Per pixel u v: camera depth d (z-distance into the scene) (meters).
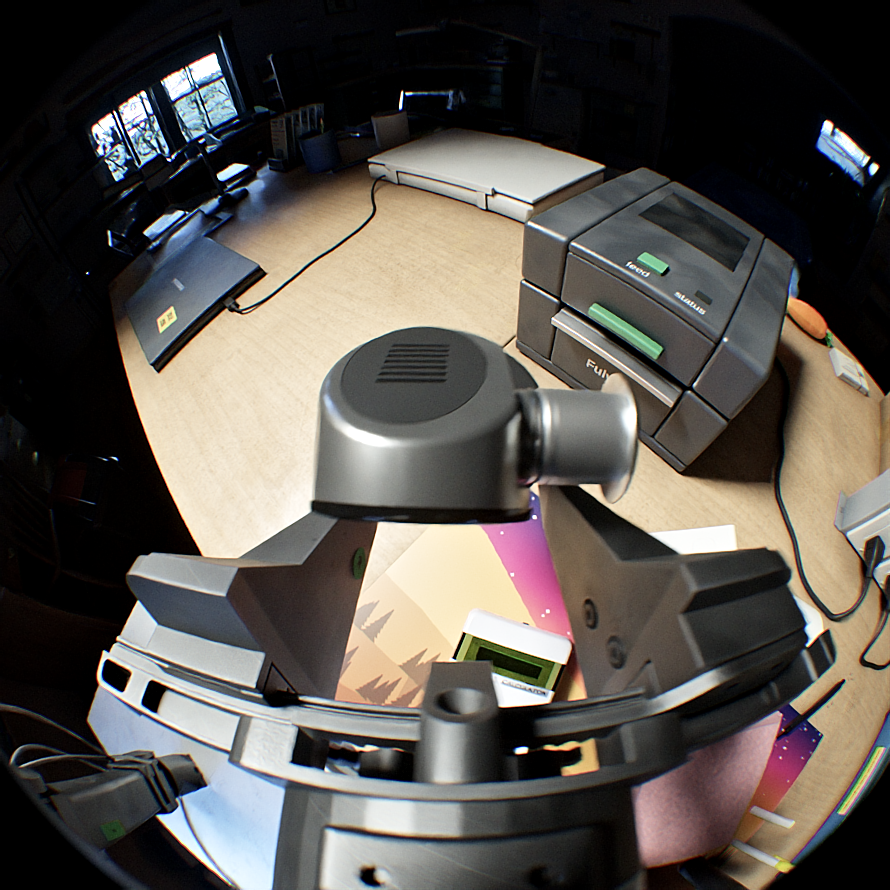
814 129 1.043
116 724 0.286
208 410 0.379
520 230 0.469
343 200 0.567
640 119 1.597
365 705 0.057
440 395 0.069
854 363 0.316
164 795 0.175
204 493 0.333
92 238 1.559
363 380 0.074
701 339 0.193
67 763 0.383
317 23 1.394
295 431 0.353
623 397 0.072
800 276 1.730
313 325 0.416
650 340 0.226
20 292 1.124
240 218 0.610
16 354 1.267
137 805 0.115
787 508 0.268
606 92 1.559
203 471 0.345
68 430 1.571
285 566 0.067
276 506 0.321
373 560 0.294
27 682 0.489
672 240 0.222
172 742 0.288
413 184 0.546
